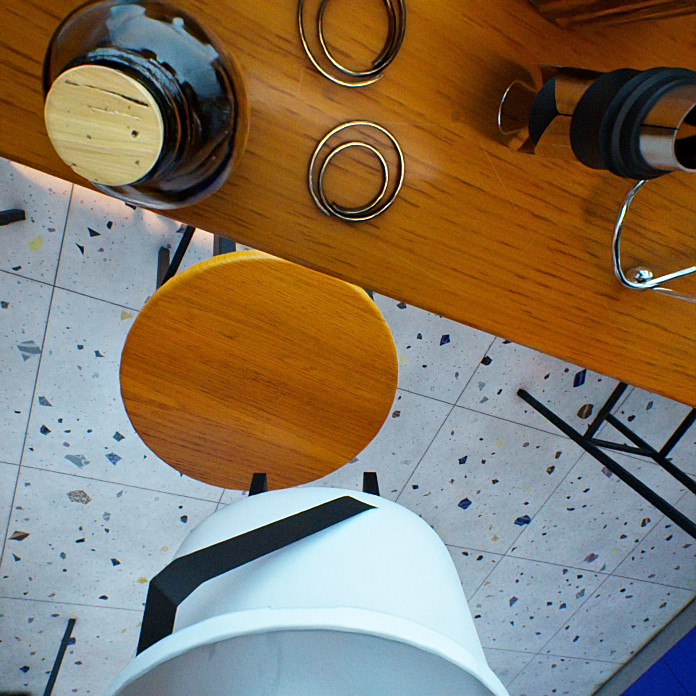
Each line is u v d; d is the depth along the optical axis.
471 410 1.628
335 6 0.151
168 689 0.067
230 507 0.123
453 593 0.107
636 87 0.100
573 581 2.203
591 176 0.190
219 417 0.589
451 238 0.193
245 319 0.534
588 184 0.191
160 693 0.067
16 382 1.326
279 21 0.150
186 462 0.613
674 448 1.883
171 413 0.575
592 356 0.232
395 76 0.162
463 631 0.097
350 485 1.702
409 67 0.162
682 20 0.169
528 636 2.364
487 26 0.160
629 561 2.197
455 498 1.819
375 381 0.600
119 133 0.069
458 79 0.166
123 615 1.835
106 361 1.338
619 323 0.226
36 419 1.388
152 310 0.512
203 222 0.175
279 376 0.575
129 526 1.632
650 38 0.170
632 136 0.101
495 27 0.160
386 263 0.193
